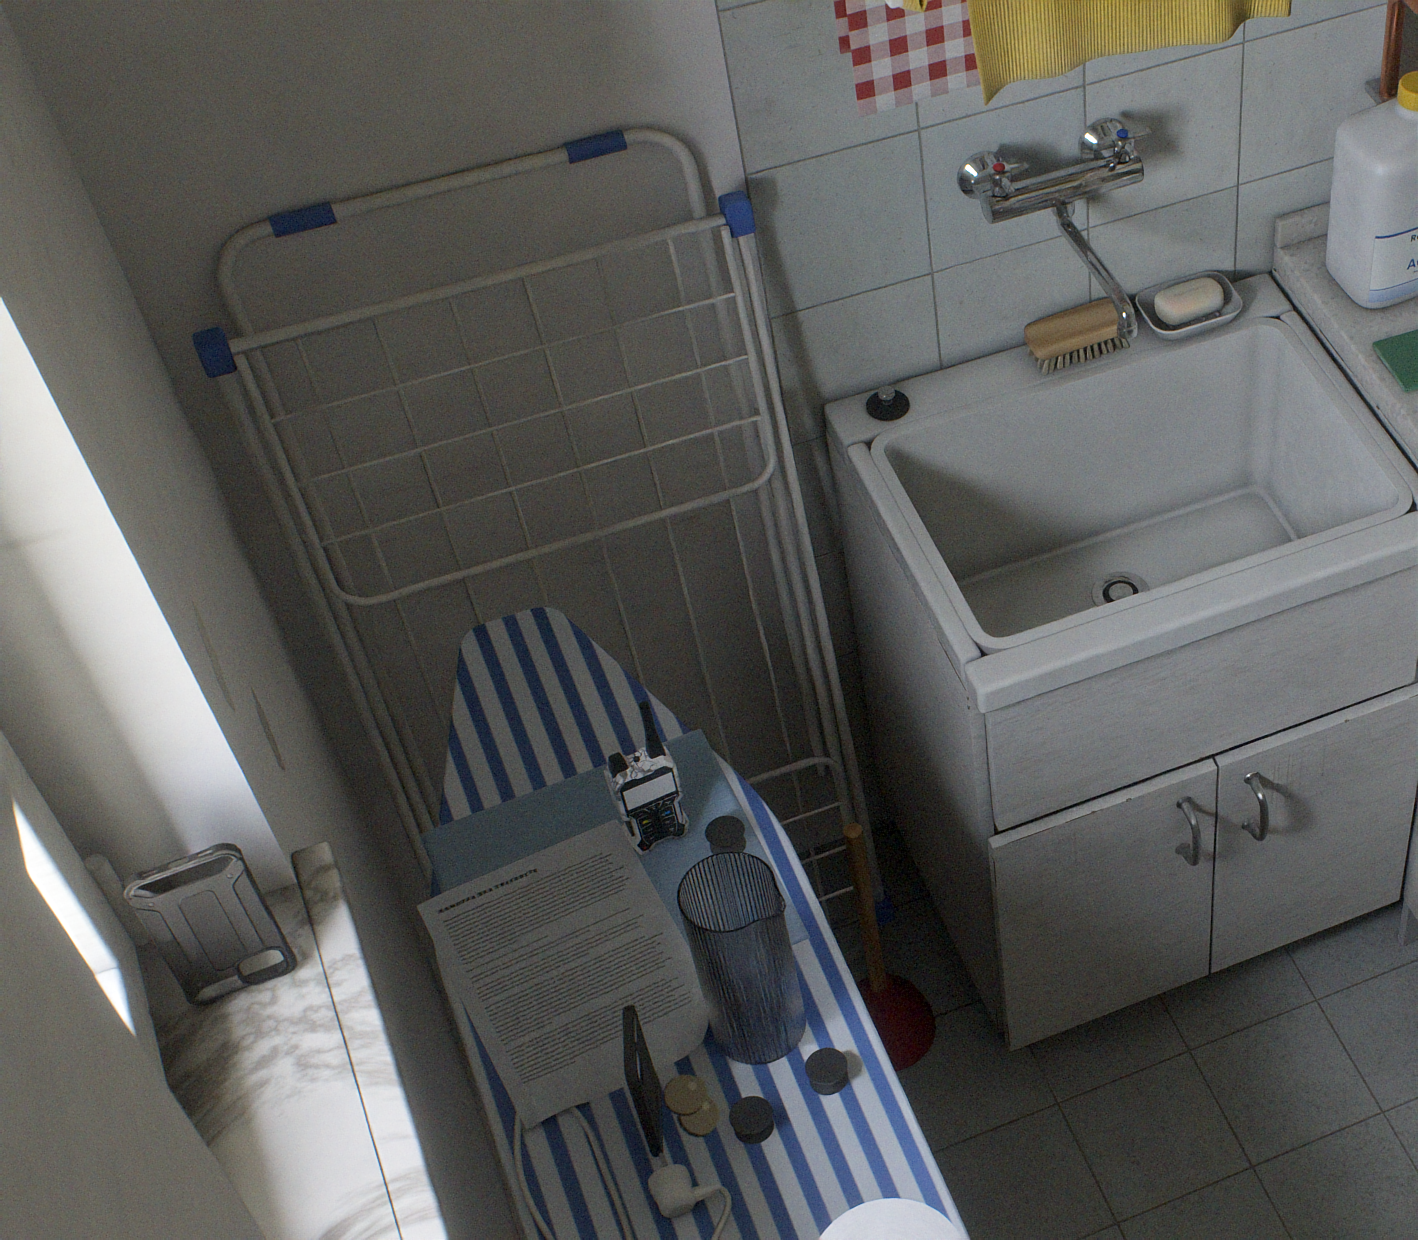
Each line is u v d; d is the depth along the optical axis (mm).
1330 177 2875
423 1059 2414
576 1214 2086
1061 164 2674
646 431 2706
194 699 1587
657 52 2352
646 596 2902
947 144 2583
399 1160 1614
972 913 2992
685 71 2381
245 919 1643
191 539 1936
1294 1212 3069
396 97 2266
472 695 2458
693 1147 2129
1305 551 2633
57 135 2118
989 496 2877
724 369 2689
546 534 2756
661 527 2827
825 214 2580
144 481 1728
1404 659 2849
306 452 2524
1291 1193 3086
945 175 2613
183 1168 907
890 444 2742
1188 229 2834
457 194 2372
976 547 2930
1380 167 2667
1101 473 2934
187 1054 1665
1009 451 2838
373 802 2961
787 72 2426
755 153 2482
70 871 1537
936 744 2828
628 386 2646
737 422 2602
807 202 2558
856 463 2714
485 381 2556
